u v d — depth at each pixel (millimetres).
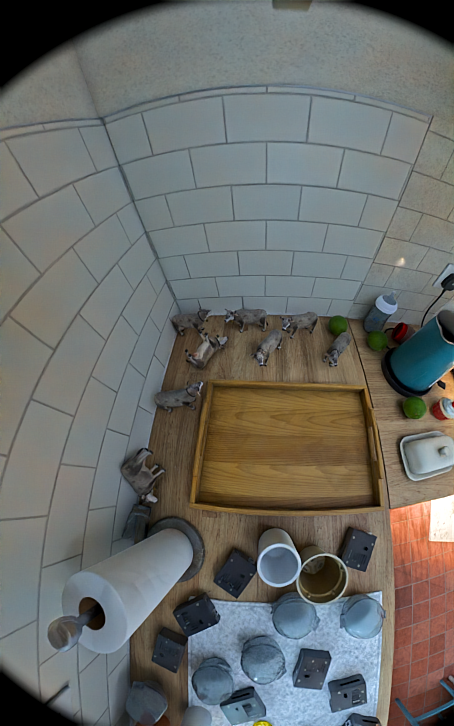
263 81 143
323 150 228
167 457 414
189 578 284
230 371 521
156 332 472
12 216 106
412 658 521
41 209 136
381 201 292
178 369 528
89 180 187
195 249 418
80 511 214
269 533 309
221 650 215
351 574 287
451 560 810
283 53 107
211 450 414
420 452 352
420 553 875
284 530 340
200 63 116
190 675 182
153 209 320
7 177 84
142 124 179
